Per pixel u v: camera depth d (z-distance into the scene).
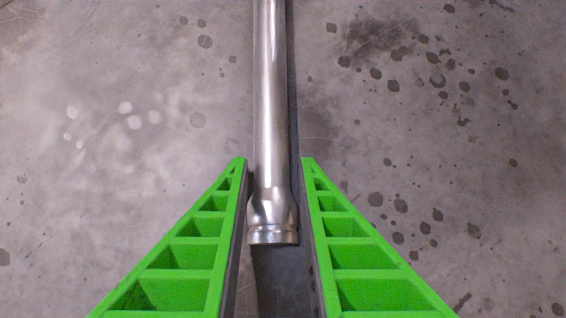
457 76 0.172
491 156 0.165
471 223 0.160
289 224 0.145
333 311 0.080
